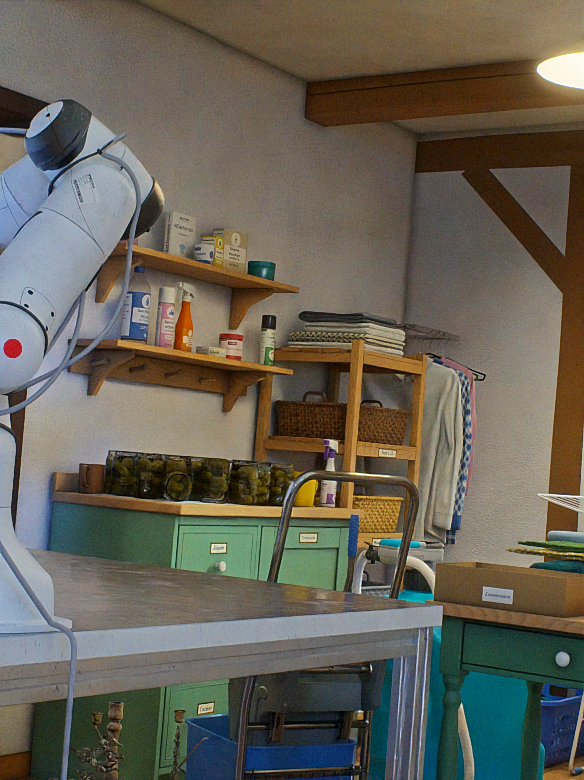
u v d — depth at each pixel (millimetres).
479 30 4764
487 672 3055
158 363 4870
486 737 4019
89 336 4610
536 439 5860
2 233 2052
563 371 5818
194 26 4965
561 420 5804
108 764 4046
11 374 1713
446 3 4517
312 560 4815
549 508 5799
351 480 3043
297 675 3008
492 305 6026
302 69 5401
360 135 5916
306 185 5602
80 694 1762
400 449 5397
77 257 1826
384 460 5749
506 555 5889
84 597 2143
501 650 3039
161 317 4699
